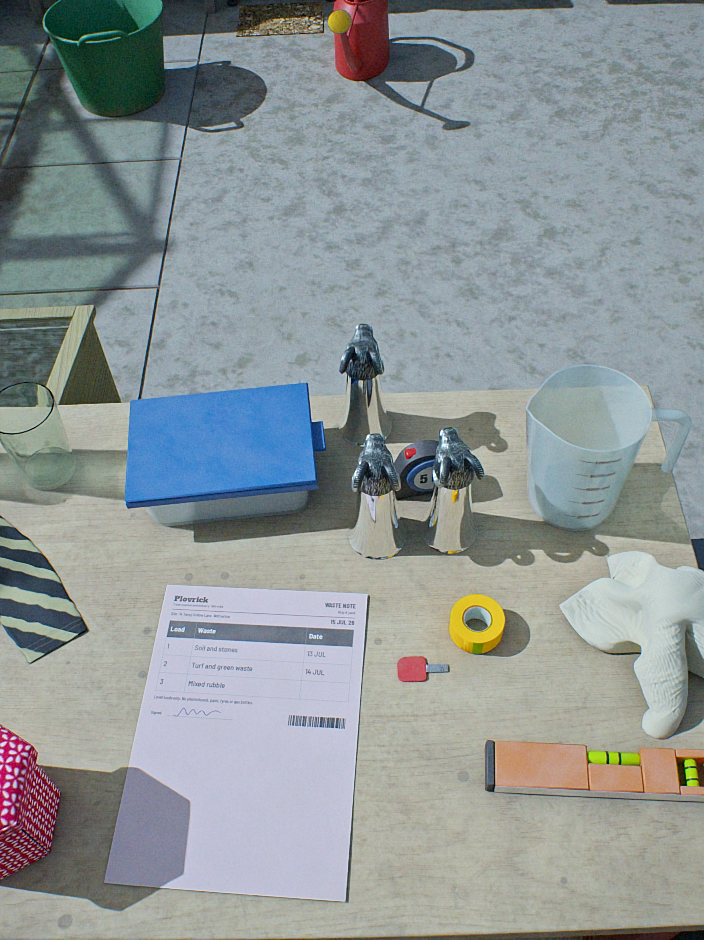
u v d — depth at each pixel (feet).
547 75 10.183
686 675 2.740
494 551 3.191
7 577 3.160
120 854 2.613
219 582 3.155
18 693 2.930
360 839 2.624
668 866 2.544
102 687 2.935
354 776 2.732
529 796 2.680
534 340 7.699
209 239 8.641
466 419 3.552
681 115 9.639
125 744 2.818
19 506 3.377
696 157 9.180
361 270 8.299
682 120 9.582
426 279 8.197
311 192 9.020
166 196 9.073
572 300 7.975
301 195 8.996
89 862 2.607
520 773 2.664
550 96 9.922
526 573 3.134
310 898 2.523
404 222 8.690
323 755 2.774
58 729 2.853
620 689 2.870
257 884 2.551
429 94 10.016
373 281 8.205
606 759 2.688
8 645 3.035
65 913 2.524
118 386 7.549
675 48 10.474
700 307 7.874
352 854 2.599
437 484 2.895
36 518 3.342
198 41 10.911
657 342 7.639
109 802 2.710
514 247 8.421
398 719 2.838
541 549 3.189
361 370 3.206
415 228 8.631
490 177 9.071
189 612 3.082
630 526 3.233
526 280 8.147
